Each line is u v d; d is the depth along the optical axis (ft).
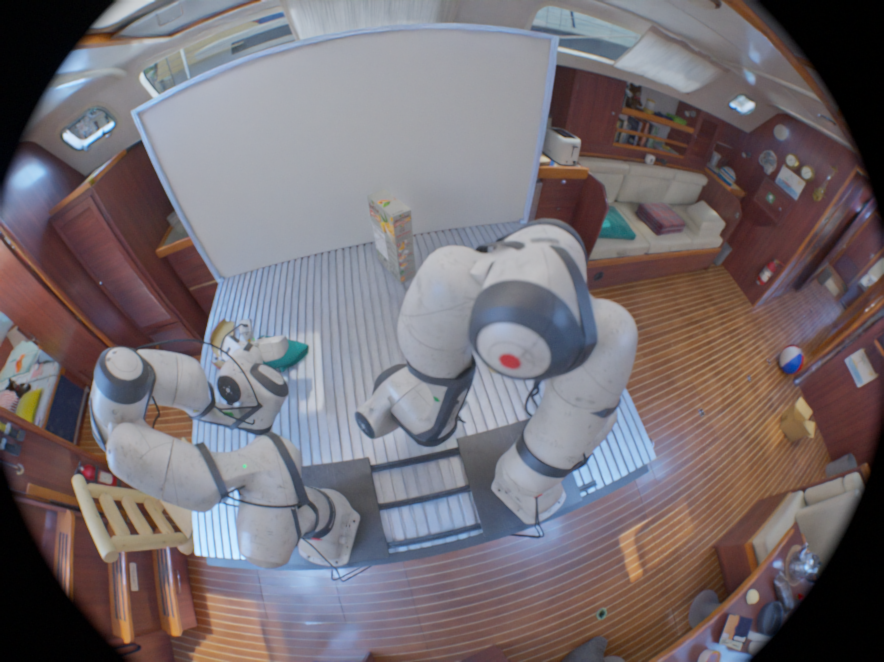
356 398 3.157
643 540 3.940
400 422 2.003
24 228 1.683
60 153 2.077
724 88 3.795
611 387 1.059
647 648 2.536
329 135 3.054
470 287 1.132
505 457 1.613
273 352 2.586
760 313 7.053
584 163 6.093
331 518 1.971
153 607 2.130
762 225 6.092
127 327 4.554
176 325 5.252
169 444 1.073
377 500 2.521
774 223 5.564
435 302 1.173
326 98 2.672
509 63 2.712
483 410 3.042
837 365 3.747
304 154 3.149
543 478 1.436
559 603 3.480
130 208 3.447
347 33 2.081
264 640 2.855
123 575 1.898
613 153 6.255
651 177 6.625
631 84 5.053
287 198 3.549
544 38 2.437
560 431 1.332
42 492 1.474
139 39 1.187
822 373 4.309
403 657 2.977
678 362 6.120
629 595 3.332
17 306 2.070
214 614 2.949
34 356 4.122
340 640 3.100
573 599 3.489
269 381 2.147
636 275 7.225
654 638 2.632
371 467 2.653
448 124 3.301
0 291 1.678
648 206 6.808
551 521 4.411
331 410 3.032
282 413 2.988
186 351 5.974
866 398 2.665
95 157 2.755
